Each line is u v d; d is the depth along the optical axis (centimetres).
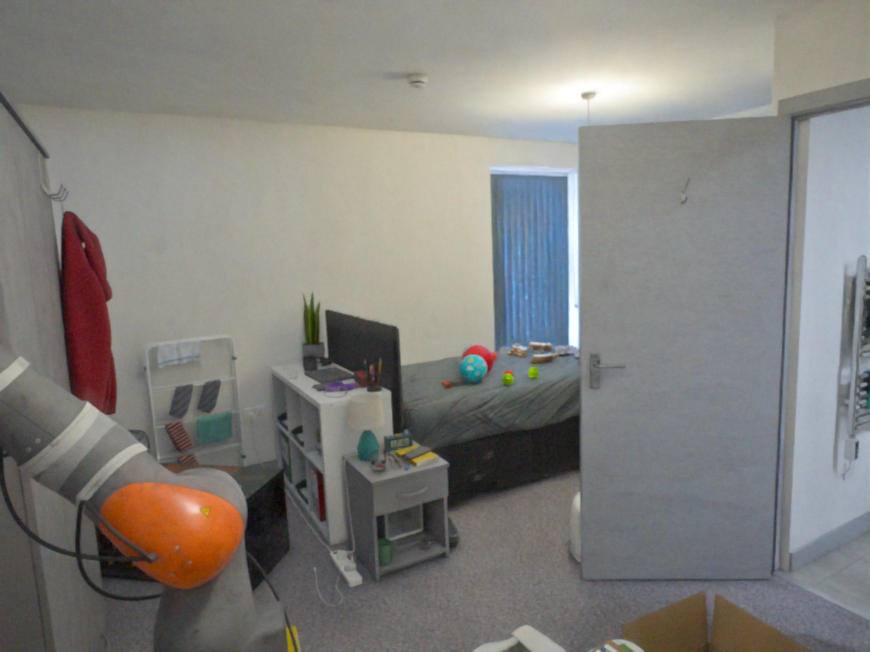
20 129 155.1
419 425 307.0
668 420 240.4
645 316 234.9
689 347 235.6
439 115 369.9
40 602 118.7
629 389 239.6
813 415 251.2
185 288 353.0
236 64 254.8
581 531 251.2
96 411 93.3
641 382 238.8
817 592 237.8
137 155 333.1
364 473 259.1
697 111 389.2
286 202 378.2
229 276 365.1
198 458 367.0
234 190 361.4
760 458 240.3
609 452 243.9
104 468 87.7
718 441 240.4
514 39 237.7
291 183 378.5
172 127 340.5
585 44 247.3
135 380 344.5
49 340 163.5
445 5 201.4
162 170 340.2
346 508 286.5
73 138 317.0
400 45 239.3
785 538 253.6
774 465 240.4
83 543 186.7
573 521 270.8
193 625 93.9
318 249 392.1
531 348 459.1
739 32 240.3
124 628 233.5
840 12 205.6
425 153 424.9
